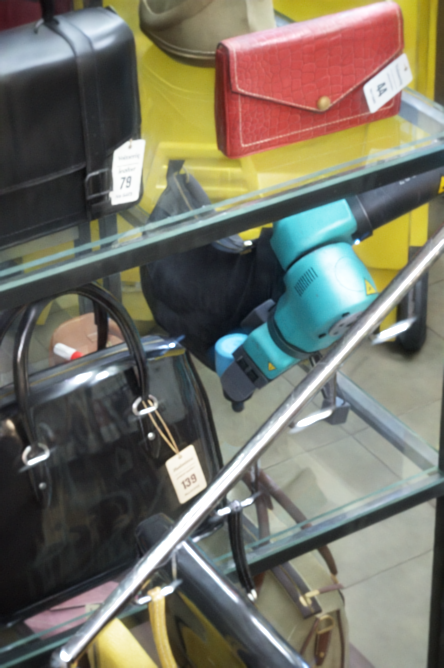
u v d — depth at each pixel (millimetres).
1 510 1643
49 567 1698
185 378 1731
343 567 2780
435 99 3721
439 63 3668
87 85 1463
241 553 1349
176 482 1746
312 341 1851
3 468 1632
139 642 2298
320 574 2099
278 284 1984
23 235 1504
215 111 1632
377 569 2774
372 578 2755
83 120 1475
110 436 1689
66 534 1693
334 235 1825
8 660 1686
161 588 1443
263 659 1318
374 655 2608
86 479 1685
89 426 1675
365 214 1832
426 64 3353
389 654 2609
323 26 1619
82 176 1511
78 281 1507
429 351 3303
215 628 1362
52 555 1694
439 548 1973
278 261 1964
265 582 2102
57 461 1659
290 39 1603
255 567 1808
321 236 1822
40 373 1683
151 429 1711
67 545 1700
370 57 1652
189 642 1427
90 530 1709
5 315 1623
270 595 2089
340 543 2830
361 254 3152
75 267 1499
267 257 1955
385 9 1647
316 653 2064
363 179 1633
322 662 2072
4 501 1641
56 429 1655
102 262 1512
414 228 3506
